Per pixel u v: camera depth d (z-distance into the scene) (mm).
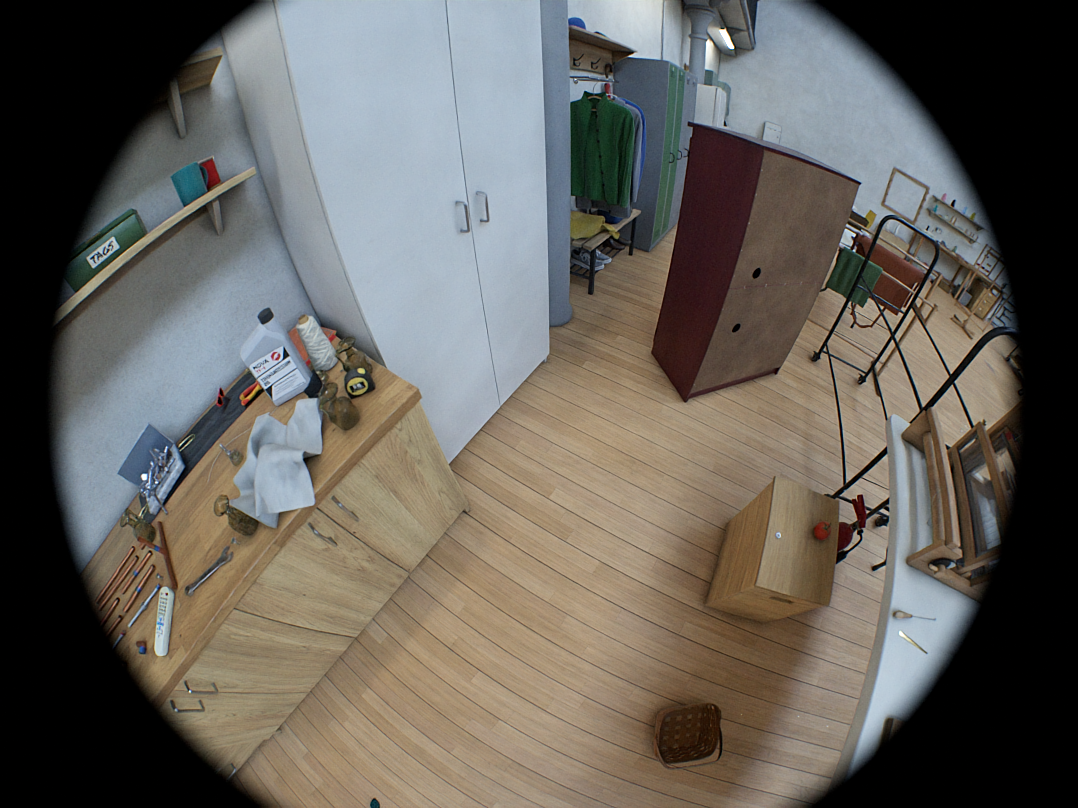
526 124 949
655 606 1158
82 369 356
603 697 938
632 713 881
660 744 771
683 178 2952
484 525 1419
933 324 2492
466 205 903
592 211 2597
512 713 910
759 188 876
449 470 1142
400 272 873
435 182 808
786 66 3179
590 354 2048
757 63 3501
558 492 1508
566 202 1629
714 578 1175
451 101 678
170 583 436
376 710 874
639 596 1192
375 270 798
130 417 536
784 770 555
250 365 673
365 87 475
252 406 804
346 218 649
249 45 288
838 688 722
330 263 750
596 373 1949
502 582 1260
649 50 1978
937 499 477
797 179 851
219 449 705
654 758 735
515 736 844
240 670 505
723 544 1272
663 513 1413
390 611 1165
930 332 2355
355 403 793
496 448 1664
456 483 1221
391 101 550
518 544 1363
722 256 1191
